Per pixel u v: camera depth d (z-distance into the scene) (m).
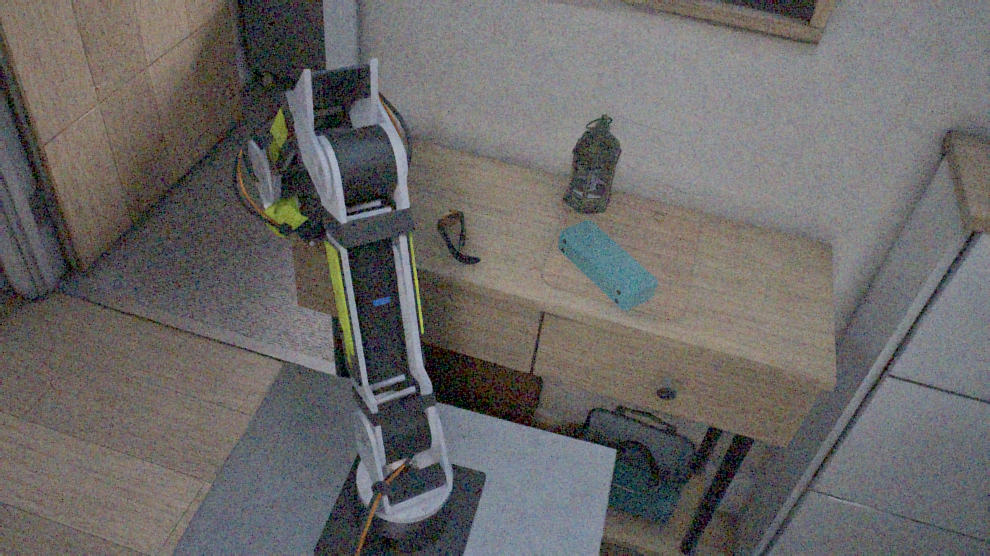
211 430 1.854
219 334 2.065
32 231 1.995
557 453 0.914
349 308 0.676
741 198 1.306
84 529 1.648
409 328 0.718
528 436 0.927
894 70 1.105
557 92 1.279
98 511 1.680
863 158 1.201
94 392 1.900
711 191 1.314
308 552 0.798
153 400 1.900
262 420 0.909
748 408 1.155
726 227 1.295
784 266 1.236
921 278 1.106
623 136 1.296
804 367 1.083
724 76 1.182
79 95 1.976
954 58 1.072
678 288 1.171
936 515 1.348
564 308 1.123
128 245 2.281
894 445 1.273
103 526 1.657
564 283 1.156
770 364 1.081
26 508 1.669
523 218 1.262
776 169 1.254
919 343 1.132
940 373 1.155
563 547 0.829
